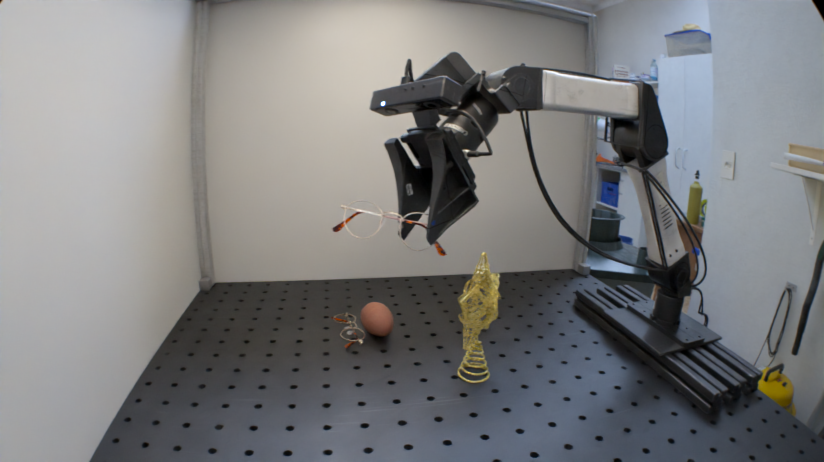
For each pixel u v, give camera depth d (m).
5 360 0.259
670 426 0.499
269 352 0.726
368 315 0.788
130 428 0.470
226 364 0.673
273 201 1.022
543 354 0.737
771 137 1.150
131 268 0.605
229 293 0.984
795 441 0.382
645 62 3.687
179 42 0.752
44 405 0.316
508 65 1.021
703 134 2.546
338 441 0.511
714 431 0.465
